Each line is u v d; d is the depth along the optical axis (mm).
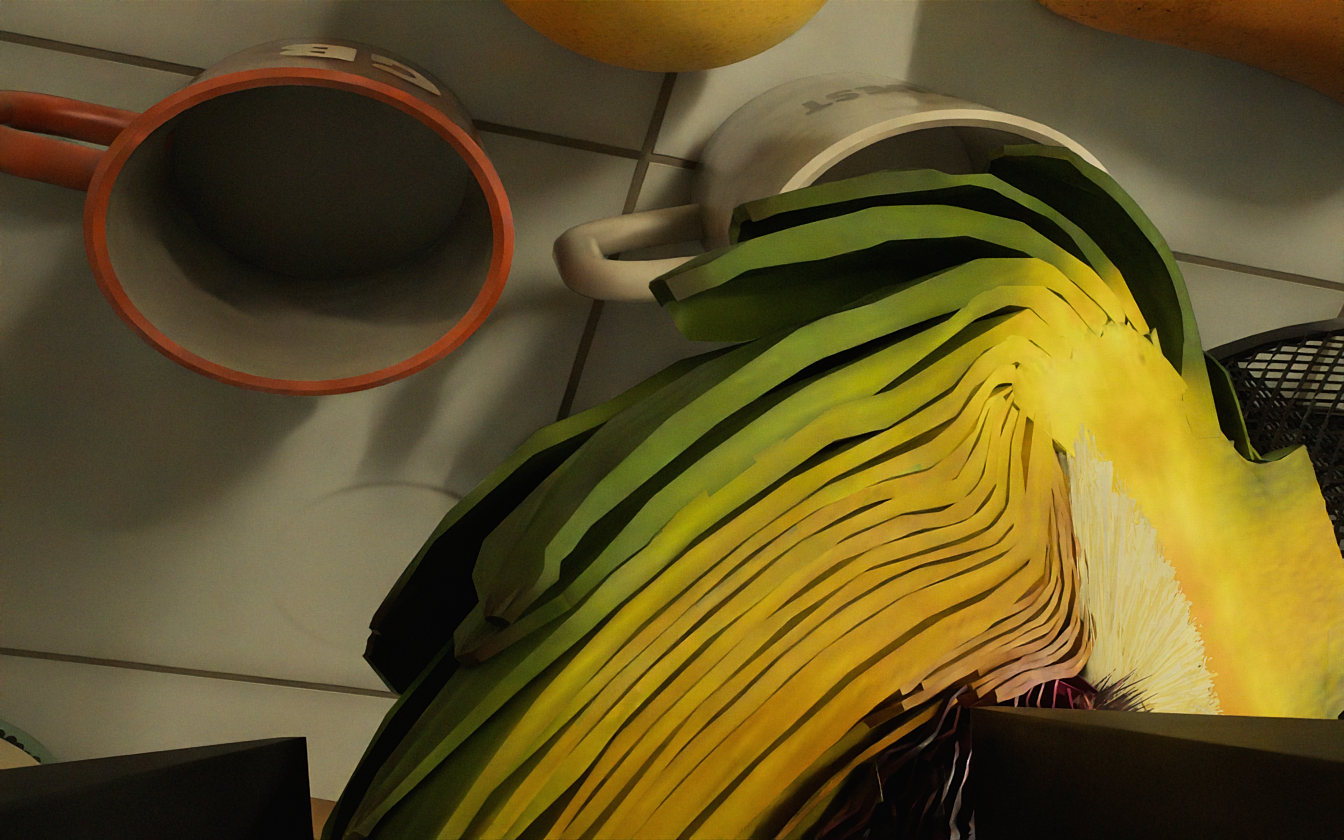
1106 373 126
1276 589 139
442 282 378
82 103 376
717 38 346
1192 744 69
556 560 82
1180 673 124
